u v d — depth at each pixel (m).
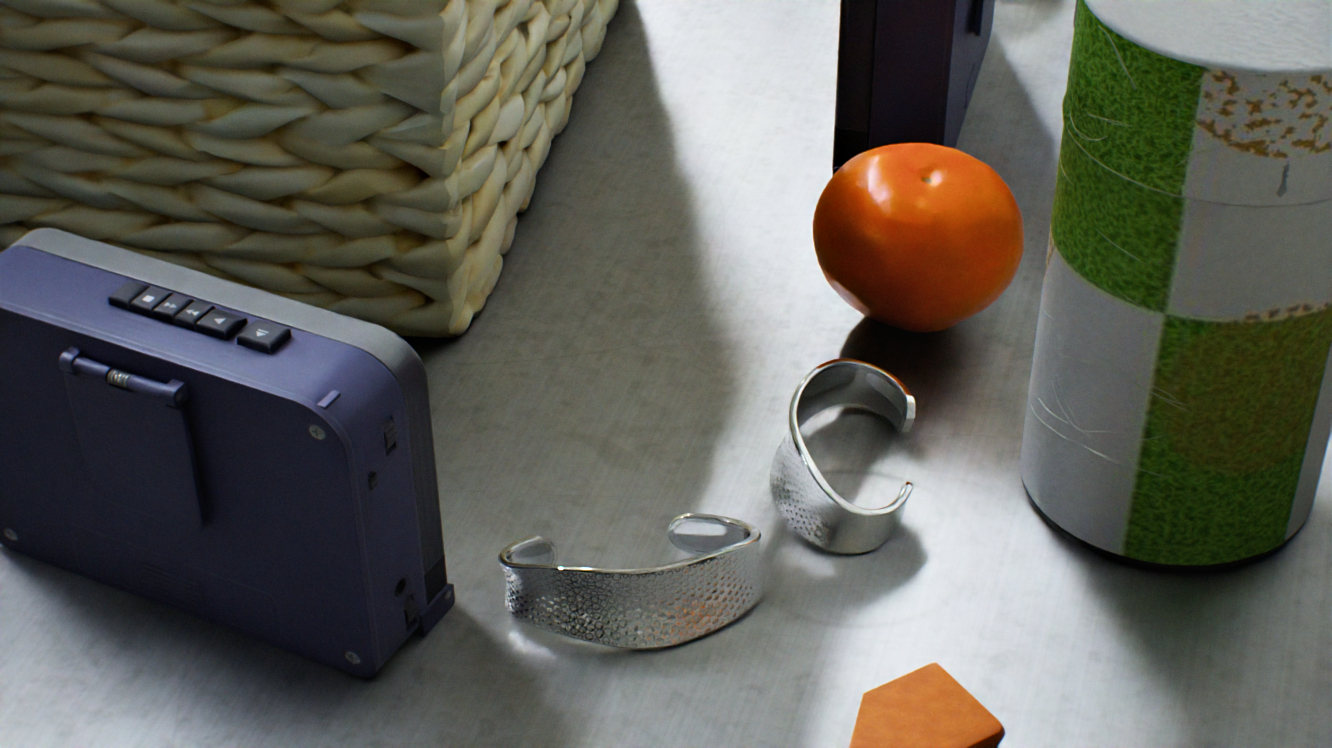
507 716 0.542
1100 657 0.558
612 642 0.558
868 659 0.557
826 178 0.731
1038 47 0.798
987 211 0.630
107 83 0.616
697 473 0.614
